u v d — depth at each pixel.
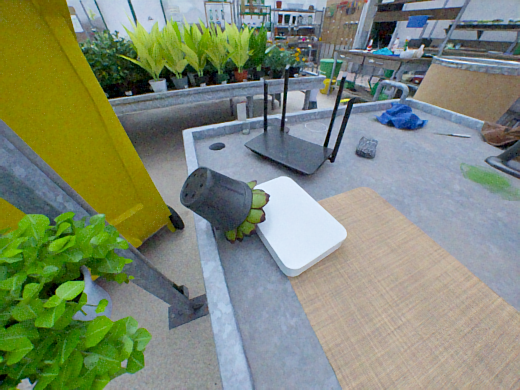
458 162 0.499
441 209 0.365
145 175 0.778
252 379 0.182
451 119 0.740
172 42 1.258
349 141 0.591
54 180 0.276
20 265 0.171
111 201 0.721
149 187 0.820
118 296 0.866
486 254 0.287
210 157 0.523
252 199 0.279
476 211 0.359
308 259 0.253
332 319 0.227
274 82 1.637
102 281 0.919
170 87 1.625
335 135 0.624
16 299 0.145
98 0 4.139
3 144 0.202
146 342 0.209
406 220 0.344
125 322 0.211
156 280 0.523
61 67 0.452
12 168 0.206
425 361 0.191
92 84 0.506
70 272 0.214
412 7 3.584
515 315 0.219
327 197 0.397
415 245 0.303
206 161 0.507
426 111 0.821
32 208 0.239
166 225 1.102
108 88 1.369
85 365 0.158
